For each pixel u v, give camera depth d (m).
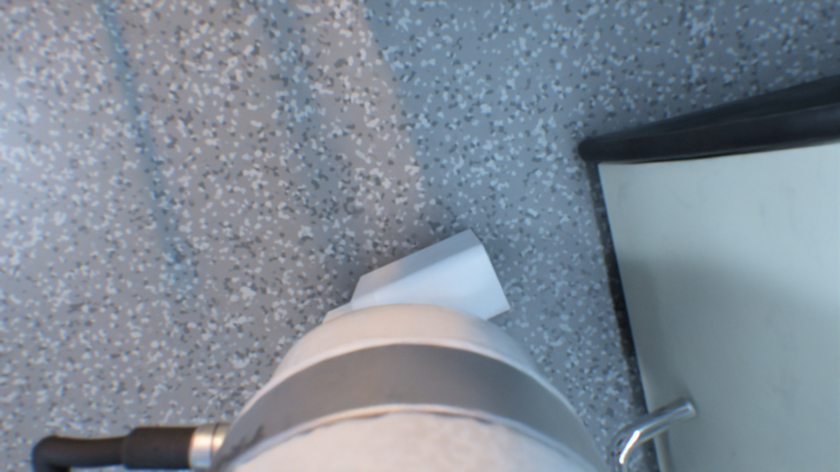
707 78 0.237
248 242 0.238
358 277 0.243
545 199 0.241
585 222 0.244
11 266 0.235
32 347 0.241
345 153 0.234
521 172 0.239
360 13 0.226
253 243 0.238
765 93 0.233
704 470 0.212
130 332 0.242
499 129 0.236
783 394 0.170
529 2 0.229
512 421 0.074
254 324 0.244
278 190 0.235
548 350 0.252
